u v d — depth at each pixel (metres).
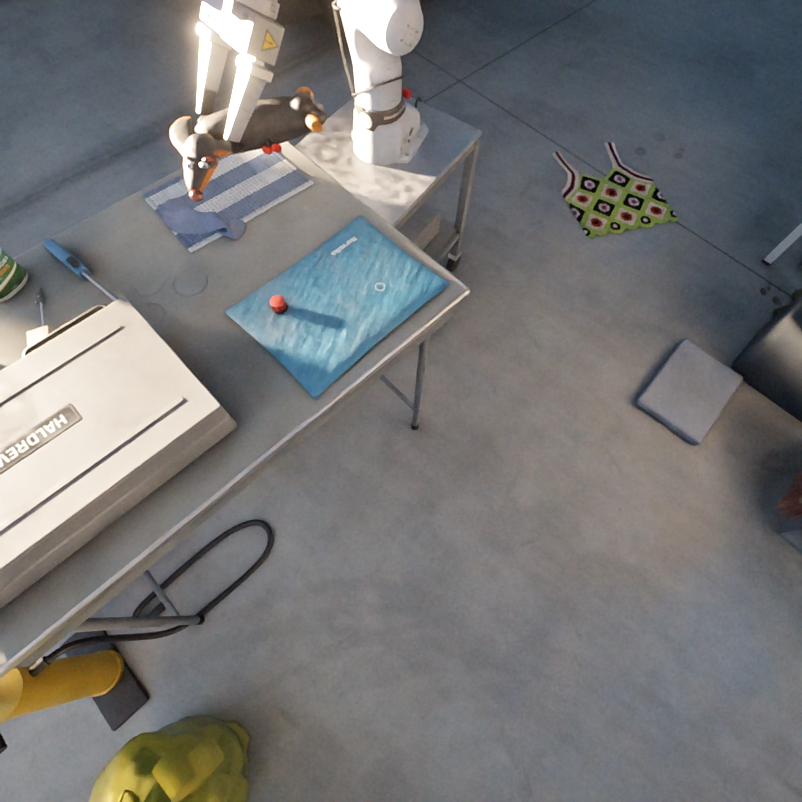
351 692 1.244
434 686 1.257
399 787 1.164
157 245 0.966
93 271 0.933
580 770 1.191
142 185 1.981
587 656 1.300
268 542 1.381
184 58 2.355
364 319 0.895
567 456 1.543
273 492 1.458
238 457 0.784
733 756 1.215
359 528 1.422
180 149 0.604
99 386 0.722
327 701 1.234
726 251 1.946
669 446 1.571
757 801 1.178
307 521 1.425
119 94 2.221
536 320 1.765
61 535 0.652
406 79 2.349
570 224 1.977
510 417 1.594
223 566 1.363
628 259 1.908
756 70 2.492
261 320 0.886
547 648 1.304
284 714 1.218
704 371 1.652
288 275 0.933
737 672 1.297
